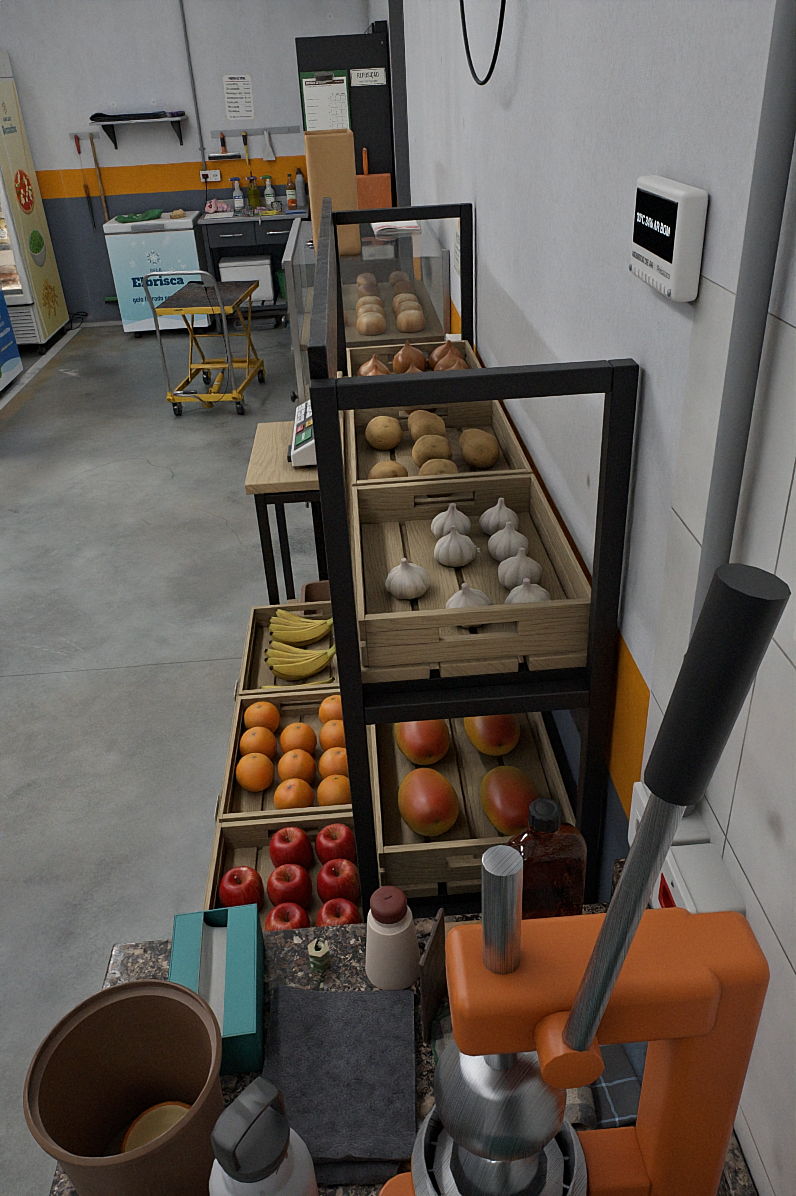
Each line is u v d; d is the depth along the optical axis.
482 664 1.022
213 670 3.069
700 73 0.662
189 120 6.813
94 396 5.844
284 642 2.179
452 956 0.514
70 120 6.764
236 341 6.884
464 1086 0.545
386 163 4.574
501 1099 0.535
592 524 1.080
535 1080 0.543
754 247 0.545
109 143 6.857
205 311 5.090
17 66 6.571
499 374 0.828
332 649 2.100
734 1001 0.502
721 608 0.335
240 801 1.750
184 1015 0.786
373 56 4.336
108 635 3.298
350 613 0.946
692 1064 0.530
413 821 1.221
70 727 2.835
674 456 0.777
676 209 0.668
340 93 4.398
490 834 1.266
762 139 0.518
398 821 1.296
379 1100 0.838
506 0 1.370
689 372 0.728
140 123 6.803
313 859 1.612
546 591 1.075
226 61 6.636
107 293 7.404
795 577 0.571
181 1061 0.823
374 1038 0.891
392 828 1.285
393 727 1.482
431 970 0.877
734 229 0.623
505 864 0.466
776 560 0.596
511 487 1.315
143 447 4.982
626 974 0.495
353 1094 0.844
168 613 3.413
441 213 1.851
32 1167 1.684
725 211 0.636
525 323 1.408
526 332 1.405
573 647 1.026
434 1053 0.887
